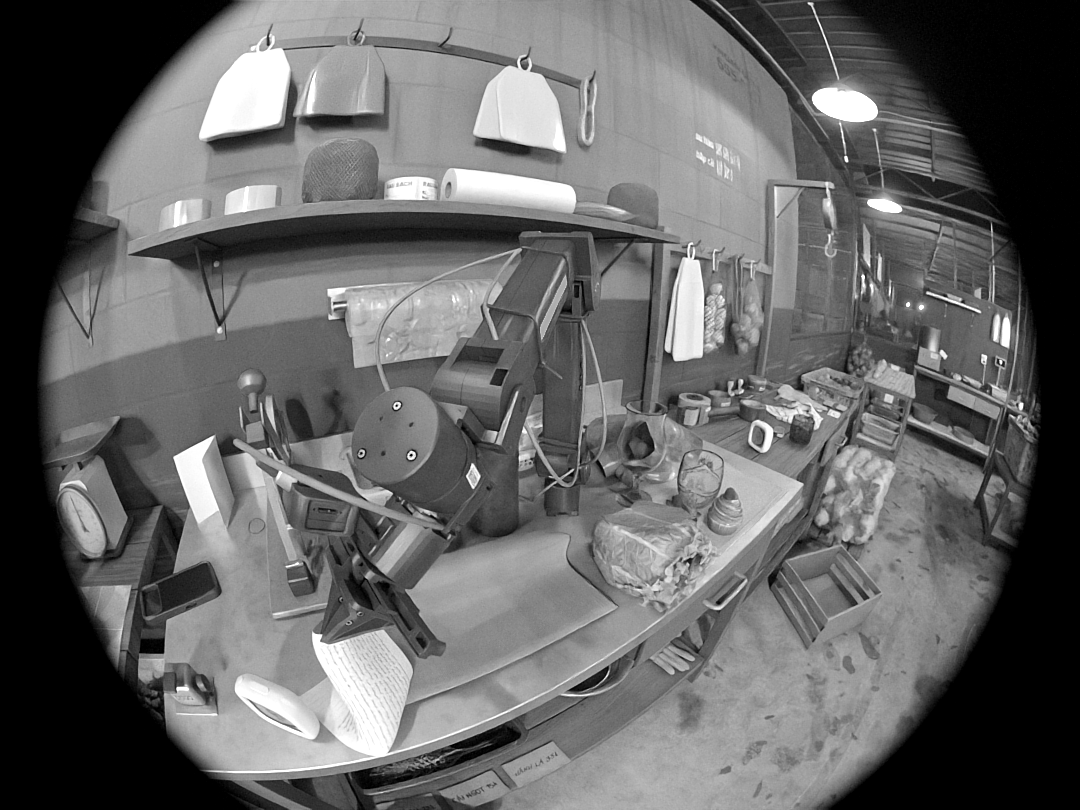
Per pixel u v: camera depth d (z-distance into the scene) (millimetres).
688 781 574
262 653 290
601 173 910
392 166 628
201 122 343
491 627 390
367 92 492
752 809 397
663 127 982
